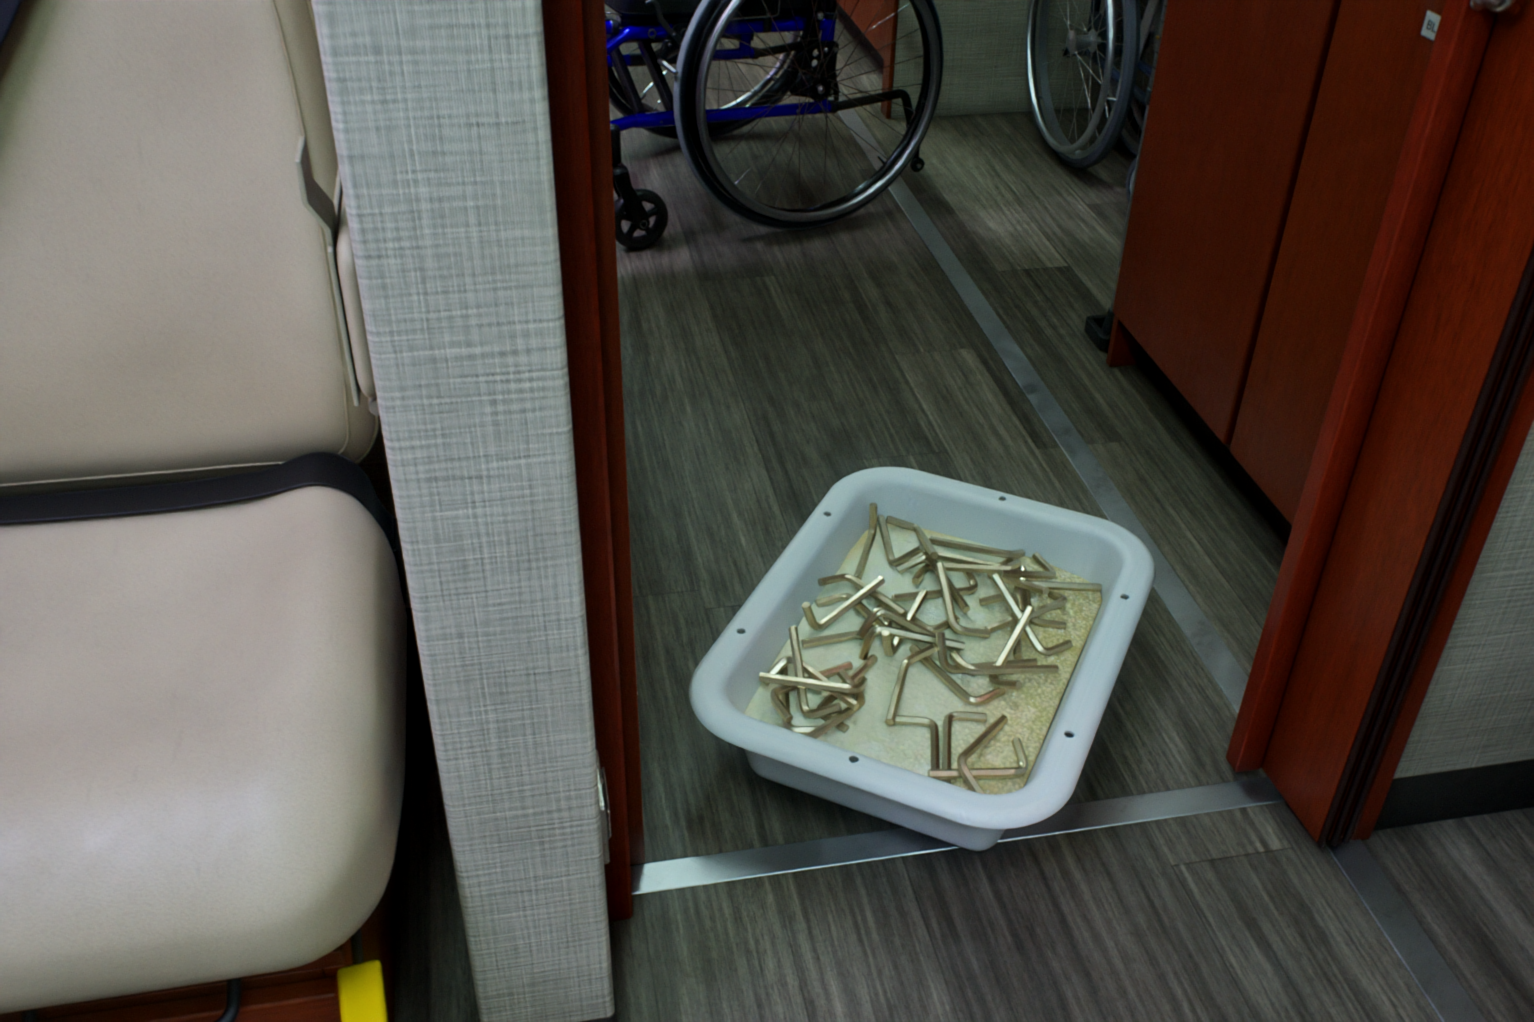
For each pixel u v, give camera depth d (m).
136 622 1.215
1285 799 1.676
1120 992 1.475
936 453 2.304
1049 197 3.163
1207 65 2.055
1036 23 3.398
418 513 0.975
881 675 1.726
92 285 1.254
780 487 2.216
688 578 2.025
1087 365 2.549
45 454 1.316
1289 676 1.634
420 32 0.792
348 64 0.795
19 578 1.241
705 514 2.153
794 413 2.396
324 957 1.143
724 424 2.363
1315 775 1.608
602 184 1.126
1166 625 1.961
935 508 1.977
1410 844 1.647
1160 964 1.504
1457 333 1.292
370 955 1.305
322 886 1.036
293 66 1.201
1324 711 1.575
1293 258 1.882
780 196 3.139
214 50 1.189
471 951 1.252
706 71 2.677
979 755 1.624
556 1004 1.316
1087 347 2.603
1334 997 1.475
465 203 0.854
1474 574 1.442
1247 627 1.960
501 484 0.975
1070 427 2.373
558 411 0.950
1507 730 1.603
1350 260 1.756
